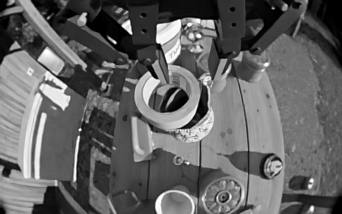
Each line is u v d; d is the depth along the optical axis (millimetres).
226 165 293
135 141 290
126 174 343
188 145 340
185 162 309
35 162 627
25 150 530
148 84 218
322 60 876
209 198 193
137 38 51
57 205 1009
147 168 339
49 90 917
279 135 276
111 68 1755
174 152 341
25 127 632
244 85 367
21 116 783
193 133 272
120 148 381
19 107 747
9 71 476
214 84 346
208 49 460
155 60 78
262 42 52
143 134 338
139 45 62
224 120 343
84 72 1113
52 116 966
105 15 54
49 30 535
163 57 97
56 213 884
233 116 340
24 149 522
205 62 316
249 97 348
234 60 413
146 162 346
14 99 639
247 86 363
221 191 193
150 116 184
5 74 400
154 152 353
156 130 378
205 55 325
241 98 363
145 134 336
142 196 306
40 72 1097
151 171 333
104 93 1553
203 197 197
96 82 1314
